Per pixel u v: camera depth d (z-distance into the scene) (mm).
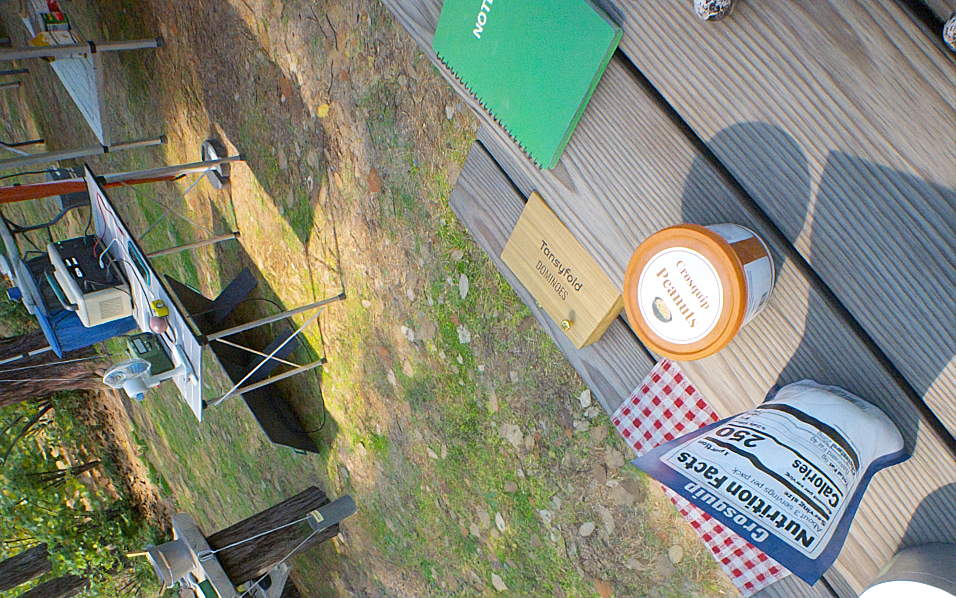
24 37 4152
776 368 514
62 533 9638
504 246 1101
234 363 3056
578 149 561
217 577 3080
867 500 505
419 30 634
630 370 1015
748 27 419
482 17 558
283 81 2112
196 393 2365
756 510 403
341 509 3234
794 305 481
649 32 469
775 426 432
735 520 393
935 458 453
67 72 2835
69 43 2473
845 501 410
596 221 581
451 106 1611
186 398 2512
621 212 557
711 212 497
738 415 476
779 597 991
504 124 594
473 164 1069
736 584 1040
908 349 435
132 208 3944
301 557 4466
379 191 1987
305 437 3282
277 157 2358
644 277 491
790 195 448
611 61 501
